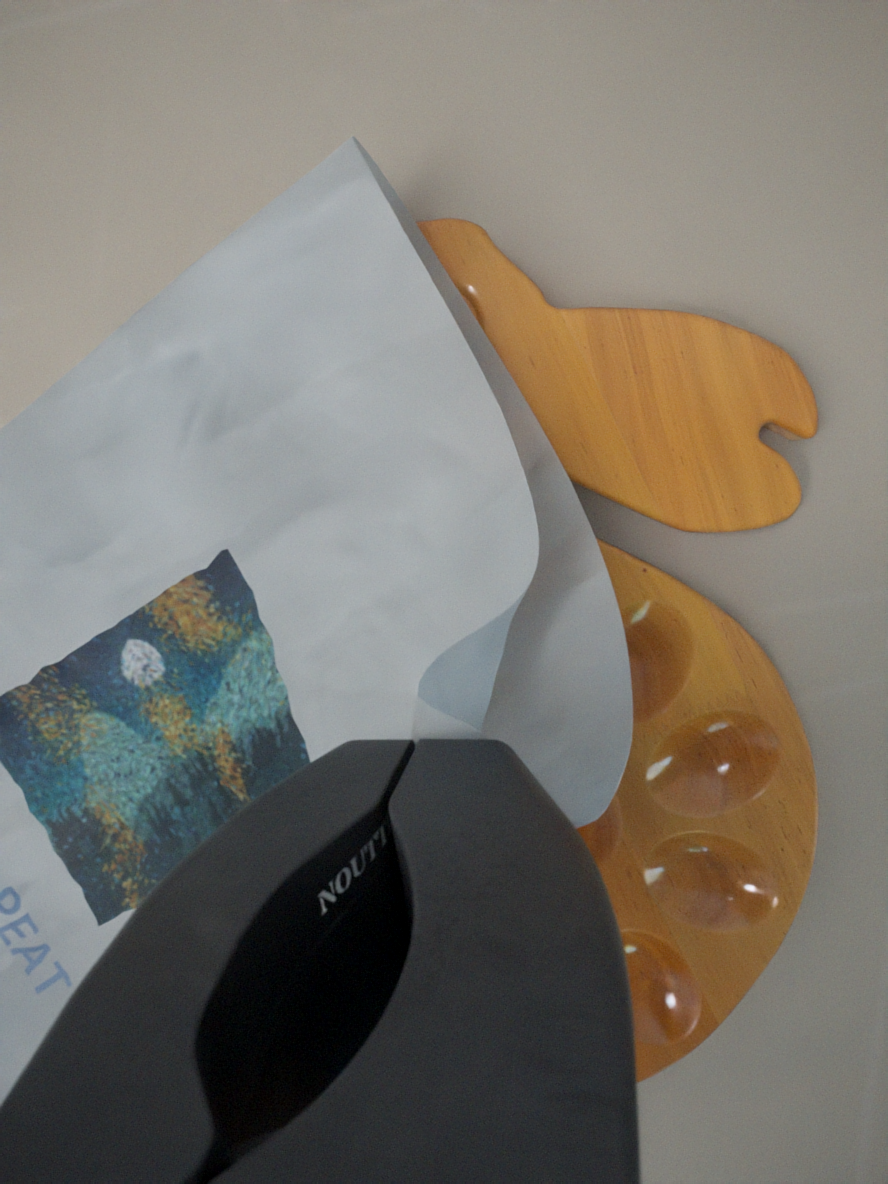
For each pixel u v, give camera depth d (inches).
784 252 8.12
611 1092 2.93
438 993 3.38
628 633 8.52
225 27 8.39
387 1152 2.83
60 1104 3.13
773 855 8.47
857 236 8.03
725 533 8.58
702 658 8.25
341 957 4.73
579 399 8.01
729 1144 9.59
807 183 8.01
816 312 8.17
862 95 7.85
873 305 8.10
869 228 8.01
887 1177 9.44
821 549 8.50
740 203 8.10
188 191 8.67
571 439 8.08
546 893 3.86
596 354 7.93
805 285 8.15
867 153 7.91
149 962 3.70
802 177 8.01
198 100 8.52
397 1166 2.79
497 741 5.56
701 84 7.98
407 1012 3.31
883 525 8.40
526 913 3.74
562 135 8.19
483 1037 3.18
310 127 8.44
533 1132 2.83
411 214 8.46
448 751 5.45
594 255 8.32
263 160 8.54
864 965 9.10
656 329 7.84
